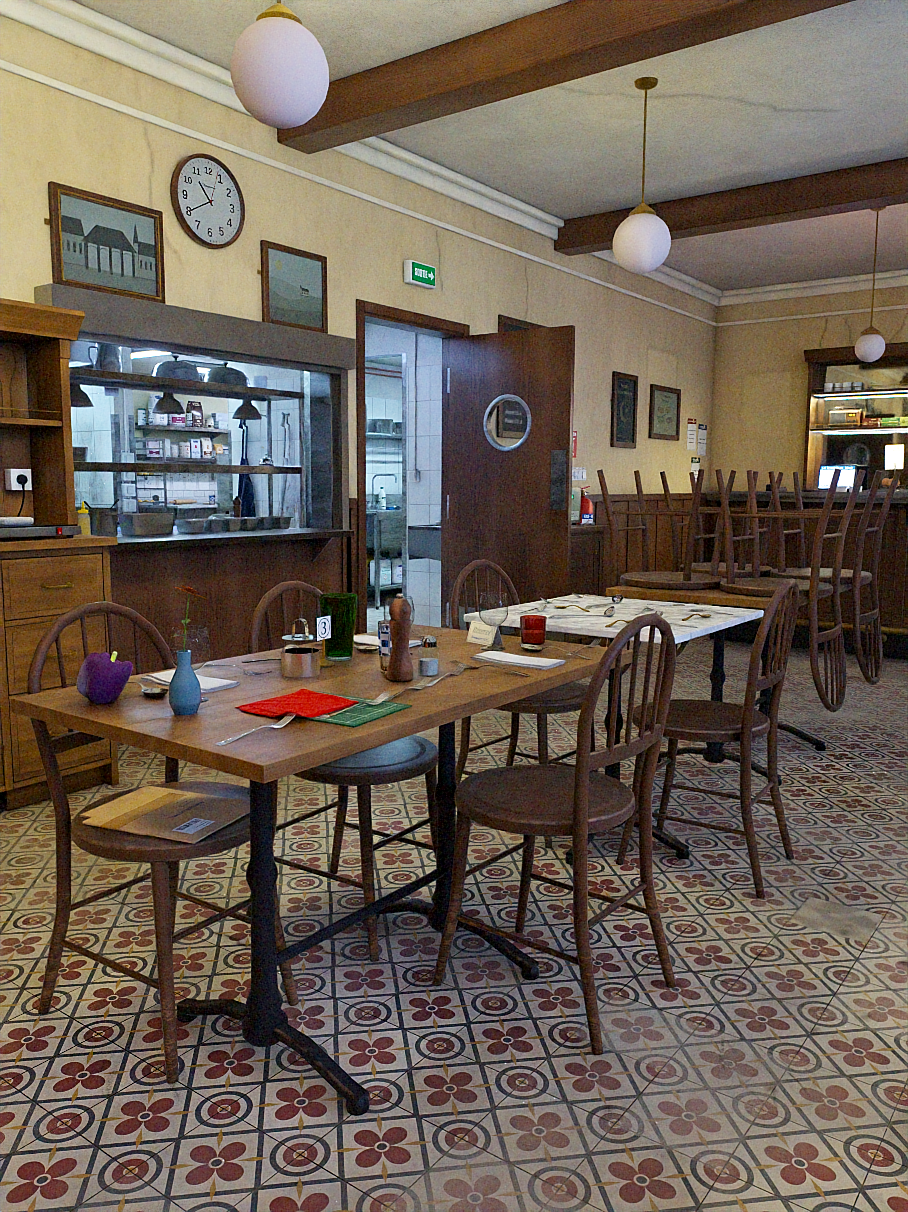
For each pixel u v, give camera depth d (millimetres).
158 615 4291
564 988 2181
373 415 9429
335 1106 1764
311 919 2518
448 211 5746
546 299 6717
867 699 5131
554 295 6799
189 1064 1889
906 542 6237
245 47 2513
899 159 5375
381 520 8565
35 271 3703
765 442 9057
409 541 6550
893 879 2792
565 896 2666
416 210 5506
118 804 2037
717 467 9361
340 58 4148
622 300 7638
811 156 5358
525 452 5728
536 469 5697
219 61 4184
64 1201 1529
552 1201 1534
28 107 3630
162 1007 1834
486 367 5823
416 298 5569
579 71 3804
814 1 3244
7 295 3622
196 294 4319
